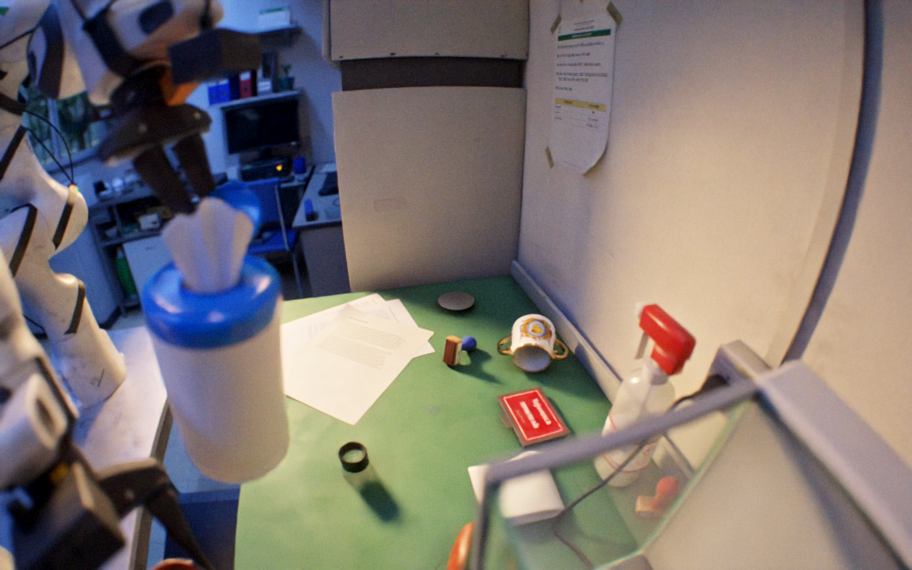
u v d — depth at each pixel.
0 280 0.121
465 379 0.689
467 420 0.605
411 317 0.857
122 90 0.194
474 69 0.789
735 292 0.394
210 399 0.242
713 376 0.379
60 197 0.425
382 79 0.753
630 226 0.579
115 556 0.110
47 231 0.398
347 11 0.649
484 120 0.849
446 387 0.670
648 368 0.411
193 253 0.226
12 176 0.322
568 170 0.734
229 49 0.202
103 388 0.534
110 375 0.554
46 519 0.092
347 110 0.762
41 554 0.075
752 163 0.337
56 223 0.417
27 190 0.366
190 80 0.202
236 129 2.128
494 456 0.544
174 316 0.208
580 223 0.725
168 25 0.178
